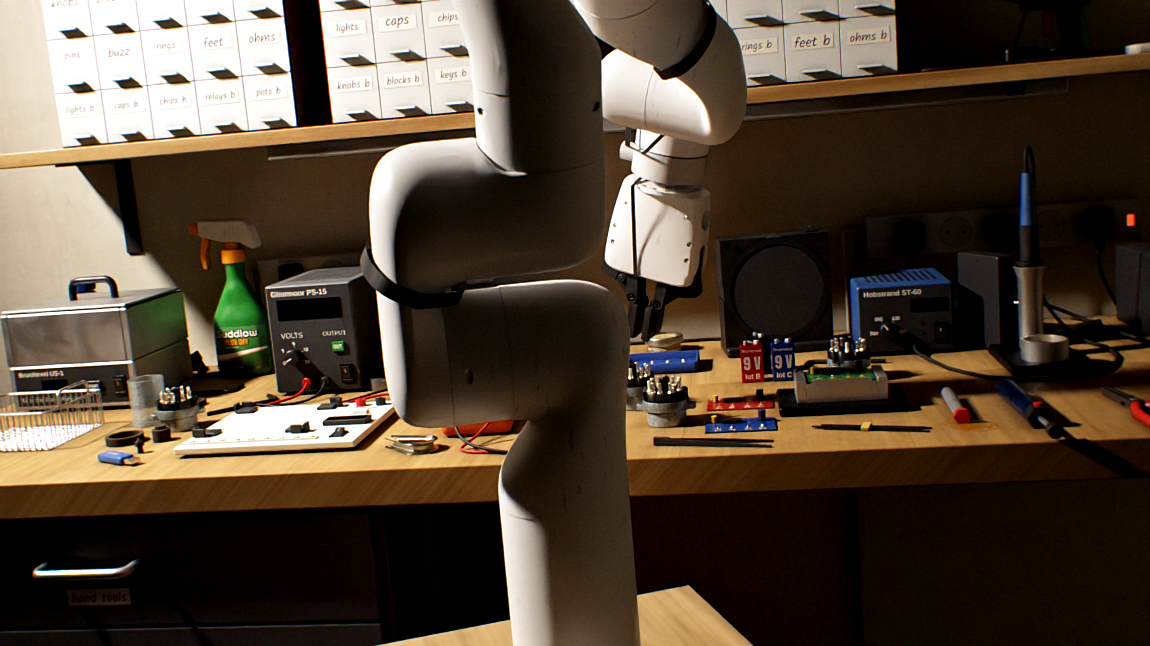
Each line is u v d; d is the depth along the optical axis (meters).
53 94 1.769
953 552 1.688
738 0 1.434
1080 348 1.411
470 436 1.243
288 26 1.524
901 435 1.110
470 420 0.818
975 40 1.573
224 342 1.676
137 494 1.190
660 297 1.246
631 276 1.253
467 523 1.530
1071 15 1.458
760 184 1.643
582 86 0.741
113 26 1.551
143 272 1.795
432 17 1.490
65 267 1.811
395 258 0.754
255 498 1.173
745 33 1.439
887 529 1.697
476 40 0.737
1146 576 1.655
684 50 0.980
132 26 1.547
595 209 0.781
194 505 1.183
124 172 1.769
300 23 1.567
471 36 0.740
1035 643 1.693
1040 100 1.574
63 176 1.788
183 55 1.544
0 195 1.807
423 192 0.747
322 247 1.748
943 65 1.584
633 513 1.746
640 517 1.746
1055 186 1.589
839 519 1.704
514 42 0.722
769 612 1.741
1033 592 1.681
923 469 1.074
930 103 1.423
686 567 1.748
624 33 0.957
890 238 1.595
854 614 1.724
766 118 1.456
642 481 1.113
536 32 0.720
